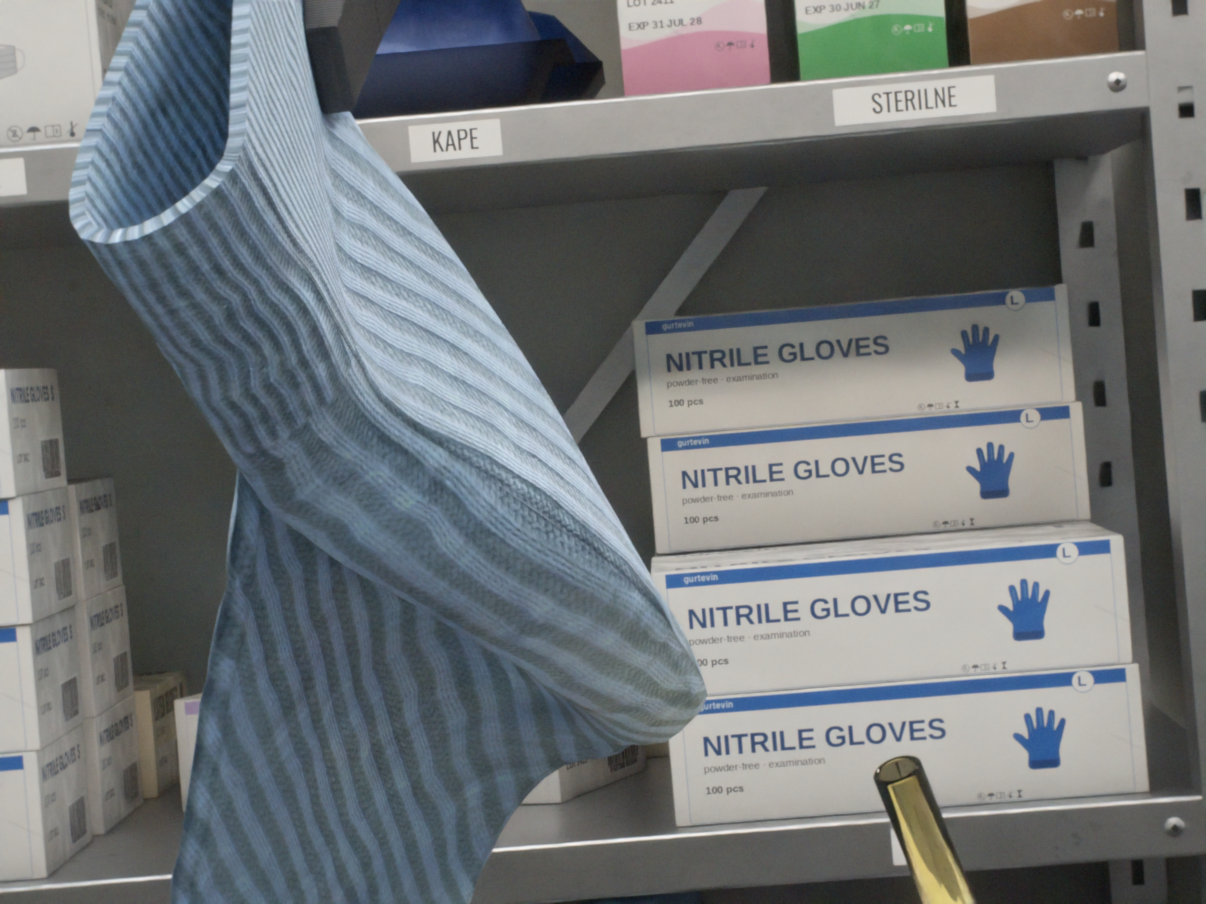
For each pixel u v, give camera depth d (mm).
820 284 2071
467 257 2077
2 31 1635
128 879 1625
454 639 447
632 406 2078
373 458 385
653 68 1635
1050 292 1764
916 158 1857
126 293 353
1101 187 2006
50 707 1680
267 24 369
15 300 2087
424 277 407
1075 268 2009
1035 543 1626
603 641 403
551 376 2078
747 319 1771
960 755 1629
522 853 1618
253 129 352
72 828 1720
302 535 424
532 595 394
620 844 1616
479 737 456
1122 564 1626
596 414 2055
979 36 1630
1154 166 1593
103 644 1830
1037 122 1615
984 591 1628
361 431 383
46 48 1635
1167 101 1592
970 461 1768
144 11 364
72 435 2089
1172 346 1596
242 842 412
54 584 1706
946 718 1628
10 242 1963
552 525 393
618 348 2053
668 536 1775
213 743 408
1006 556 1627
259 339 361
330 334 370
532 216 2075
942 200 2066
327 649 431
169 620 2092
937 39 1628
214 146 379
